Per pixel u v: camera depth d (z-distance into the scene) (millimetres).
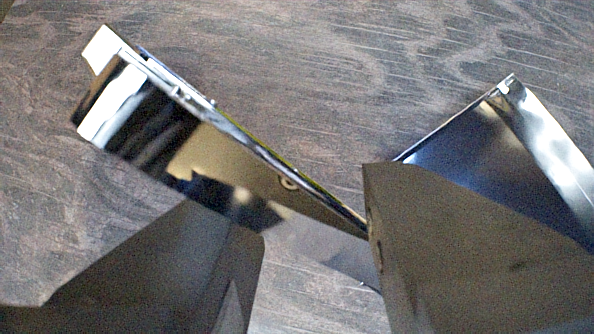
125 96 64
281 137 415
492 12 451
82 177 417
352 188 393
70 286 71
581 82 413
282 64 444
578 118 399
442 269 63
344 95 426
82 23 493
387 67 434
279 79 438
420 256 68
